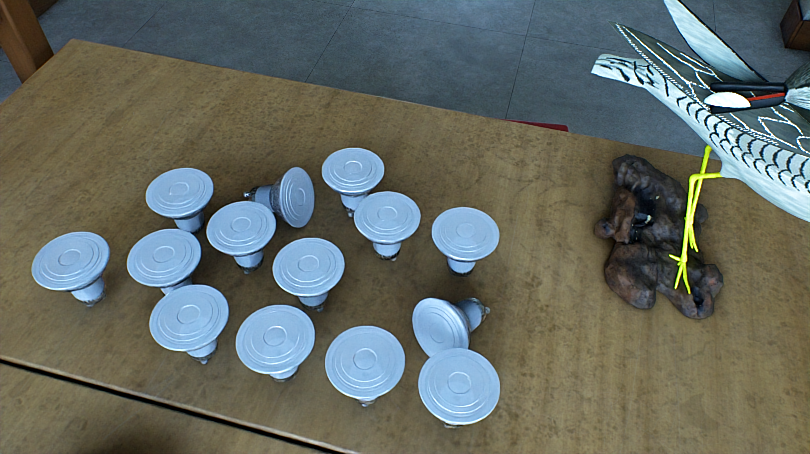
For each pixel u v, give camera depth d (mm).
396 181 570
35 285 487
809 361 461
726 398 440
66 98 634
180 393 433
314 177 570
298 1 2161
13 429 414
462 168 583
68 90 642
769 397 441
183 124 613
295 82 660
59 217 532
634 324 477
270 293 488
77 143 592
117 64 673
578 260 516
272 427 418
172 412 424
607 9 2173
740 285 503
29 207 539
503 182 572
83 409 424
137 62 676
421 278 500
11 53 718
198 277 496
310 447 412
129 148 589
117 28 2028
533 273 506
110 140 596
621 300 491
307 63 1933
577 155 598
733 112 406
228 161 581
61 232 522
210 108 630
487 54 1986
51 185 556
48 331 462
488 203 555
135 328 465
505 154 596
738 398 440
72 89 643
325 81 1877
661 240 513
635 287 482
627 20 2131
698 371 453
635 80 455
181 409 430
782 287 503
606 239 531
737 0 2228
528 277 503
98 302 479
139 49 1958
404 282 497
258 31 2038
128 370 443
